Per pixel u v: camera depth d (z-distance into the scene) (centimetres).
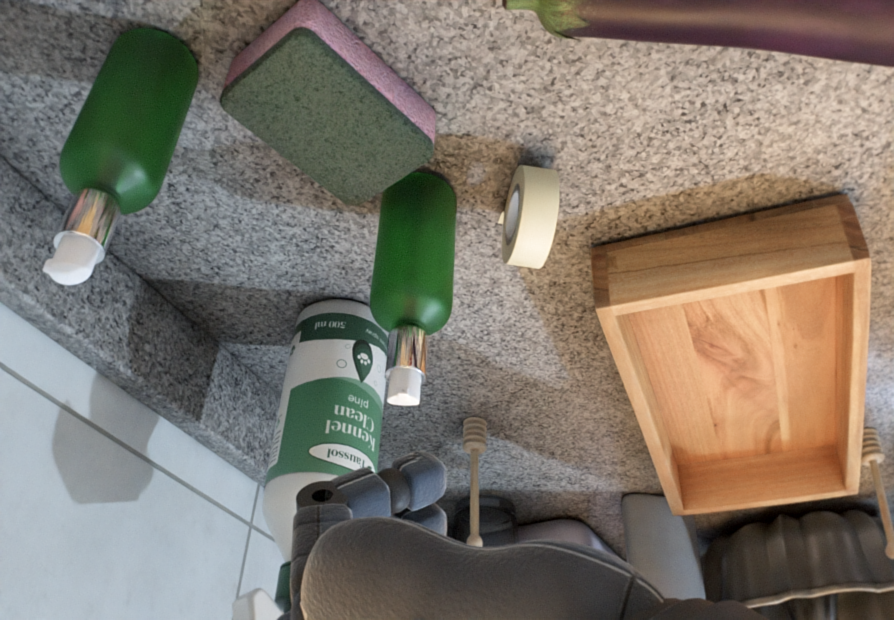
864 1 32.3
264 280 55.4
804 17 33.0
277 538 48.3
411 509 26.9
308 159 42.1
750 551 76.6
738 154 44.4
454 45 39.9
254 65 38.0
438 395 66.1
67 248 32.8
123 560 51.4
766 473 67.6
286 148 41.6
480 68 40.9
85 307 50.6
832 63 39.3
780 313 53.4
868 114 41.6
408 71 41.3
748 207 47.5
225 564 59.9
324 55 37.0
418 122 41.0
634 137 43.8
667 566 73.6
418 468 26.8
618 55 39.9
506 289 54.7
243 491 63.7
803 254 44.3
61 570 47.0
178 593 55.0
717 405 62.8
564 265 52.4
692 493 69.0
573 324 57.4
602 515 82.7
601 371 61.9
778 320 54.0
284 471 48.7
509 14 38.4
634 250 49.0
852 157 44.0
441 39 39.7
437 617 18.3
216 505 60.5
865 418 65.3
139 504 53.8
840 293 49.6
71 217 33.5
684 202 47.4
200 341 59.6
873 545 72.9
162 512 55.5
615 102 42.1
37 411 48.3
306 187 48.2
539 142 44.5
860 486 75.0
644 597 17.1
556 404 66.1
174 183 48.6
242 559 61.7
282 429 51.0
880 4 32.2
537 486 78.2
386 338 57.0
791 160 44.5
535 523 84.2
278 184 48.1
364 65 39.1
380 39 39.9
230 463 62.0
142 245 53.2
